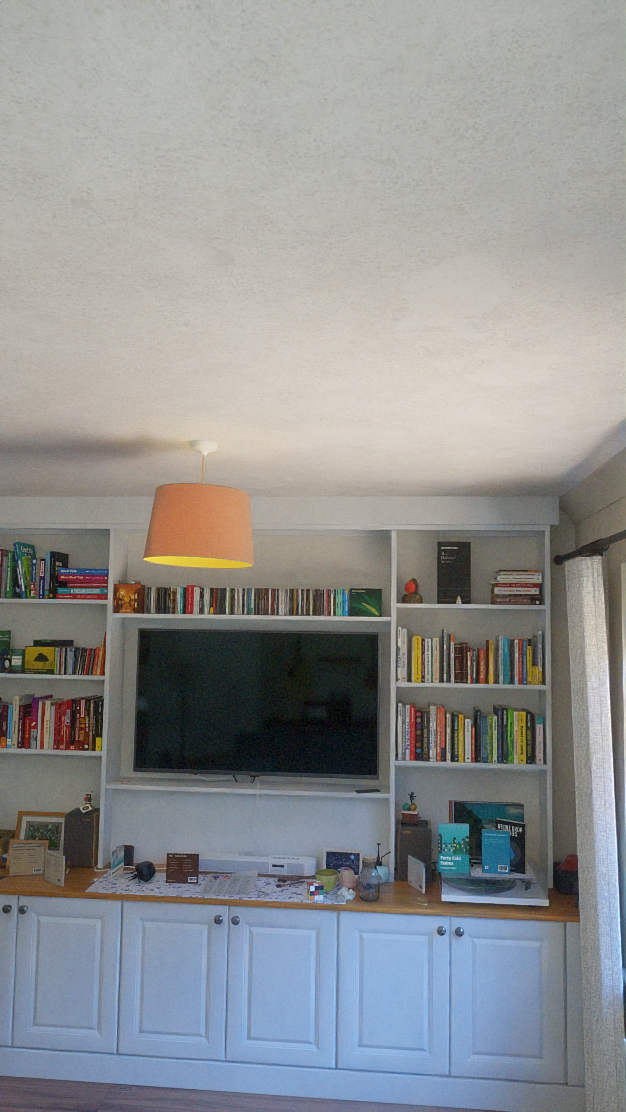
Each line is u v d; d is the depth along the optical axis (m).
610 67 0.813
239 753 3.632
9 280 1.347
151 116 0.903
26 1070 3.213
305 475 3.096
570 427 2.288
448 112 0.888
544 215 1.108
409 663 3.706
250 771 3.620
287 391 1.972
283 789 3.542
